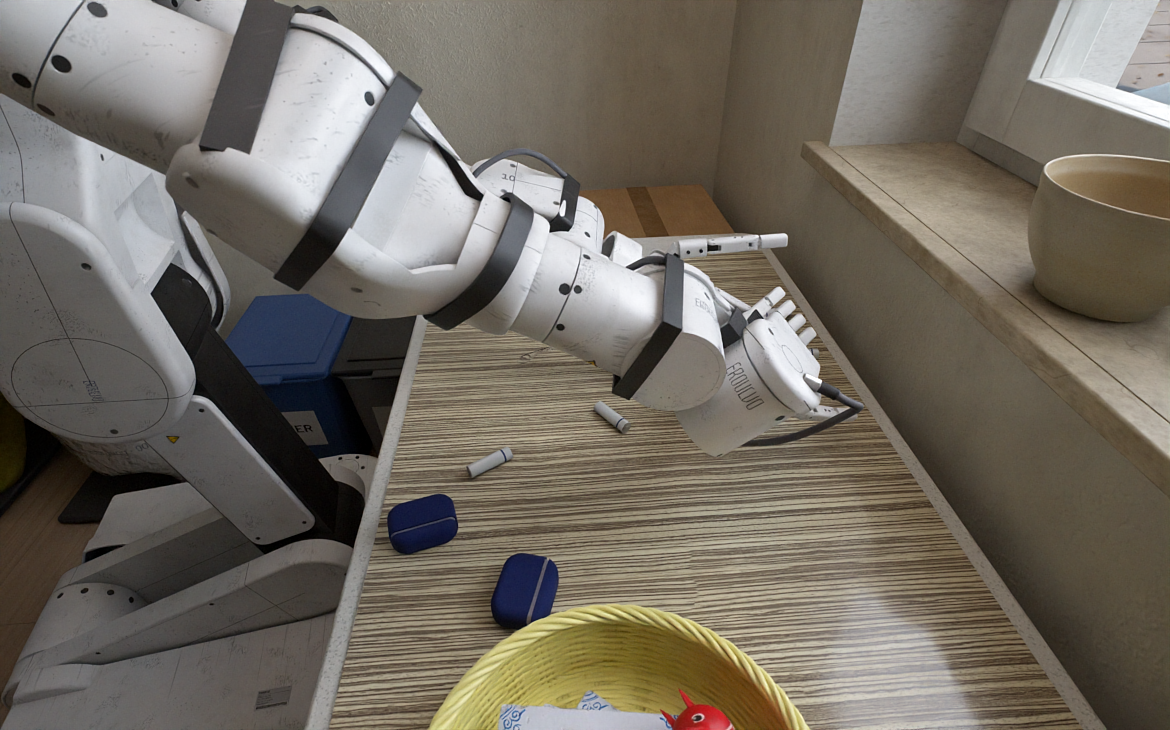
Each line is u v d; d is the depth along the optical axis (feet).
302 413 4.571
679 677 1.489
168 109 1.002
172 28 1.026
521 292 1.264
